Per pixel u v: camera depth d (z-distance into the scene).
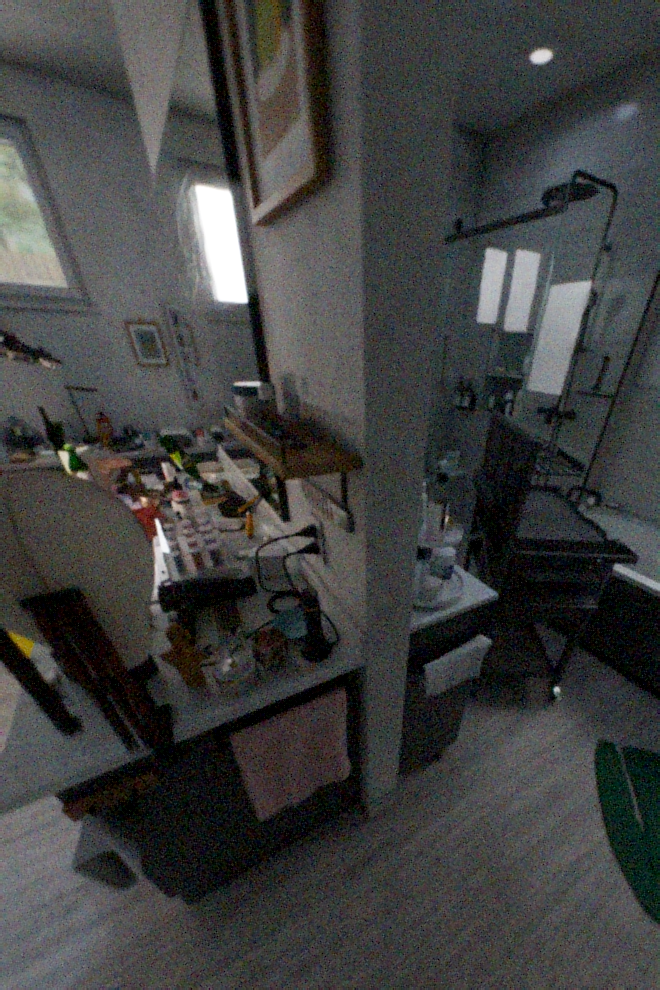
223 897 1.118
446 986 0.980
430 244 0.451
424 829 1.295
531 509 1.629
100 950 1.012
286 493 1.013
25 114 1.968
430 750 1.402
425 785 1.425
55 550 0.376
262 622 0.897
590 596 1.432
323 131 0.407
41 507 0.370
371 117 0.364
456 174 2.369
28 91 1.939
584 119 1.902
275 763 0.836
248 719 0.813
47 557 0.373
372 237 0.416
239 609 0.937
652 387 2.063
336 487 0.687
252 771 0.802
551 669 1.778
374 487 0.594
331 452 0.584
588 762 1.530
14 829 1.248
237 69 0.520
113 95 2.079
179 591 0.874
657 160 1.711
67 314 2.413
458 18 0.360
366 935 1.058
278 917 1.084
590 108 1.868
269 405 0.749
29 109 1.967
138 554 0.453
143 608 0.497
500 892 1.153
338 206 0.432
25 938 1.027
